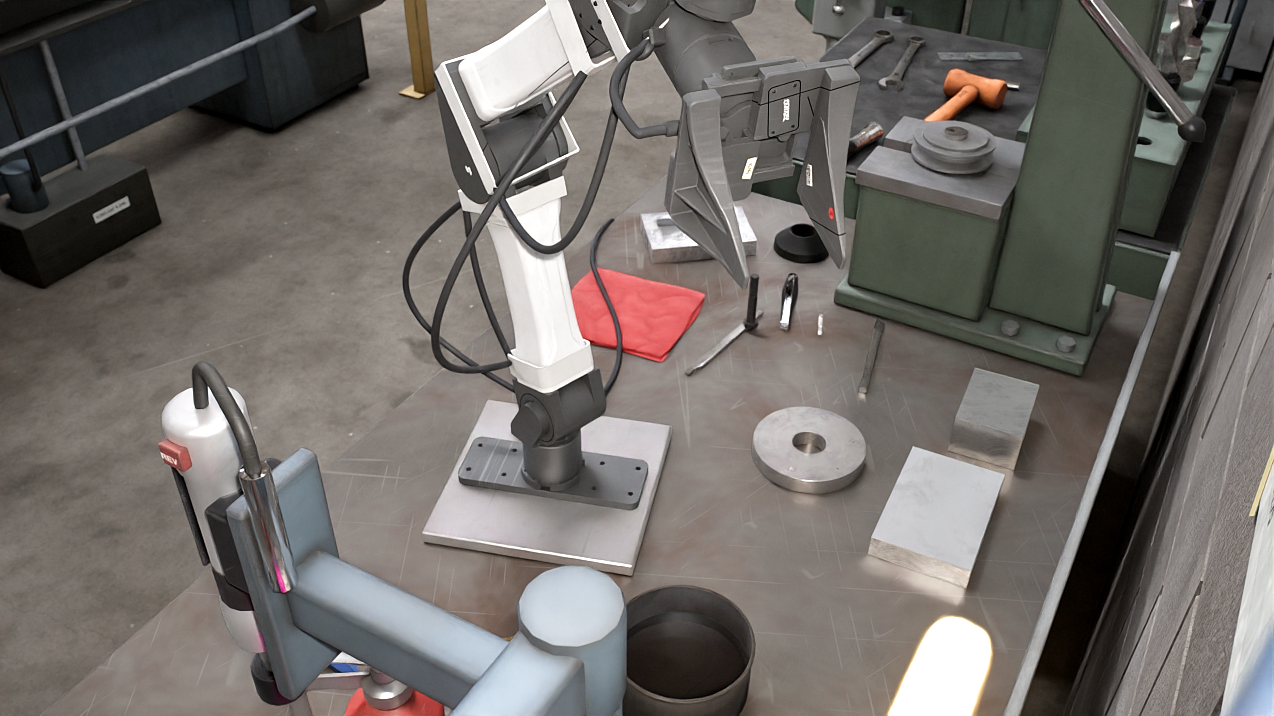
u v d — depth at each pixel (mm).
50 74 3100
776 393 1374
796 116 726
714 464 1272
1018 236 1400
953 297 1446
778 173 771
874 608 1107
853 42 2165
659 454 1261
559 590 535
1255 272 1147
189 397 613
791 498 1229
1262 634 424
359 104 4088
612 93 746
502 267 1080
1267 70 3894
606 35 797
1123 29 1149
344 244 3318
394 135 3890
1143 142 1664
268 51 3729
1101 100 1263
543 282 1062
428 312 3043
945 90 1946
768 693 1027
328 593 629
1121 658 1116
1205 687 533
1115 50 1227
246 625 685
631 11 775
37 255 3070
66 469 2543
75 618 2205
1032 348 1411
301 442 2620
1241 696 89
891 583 1133
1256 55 4216
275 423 2673
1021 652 1066
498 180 967
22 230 3009
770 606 1108
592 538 1158
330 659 706
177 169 3684
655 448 1269
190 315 3025
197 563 2320
